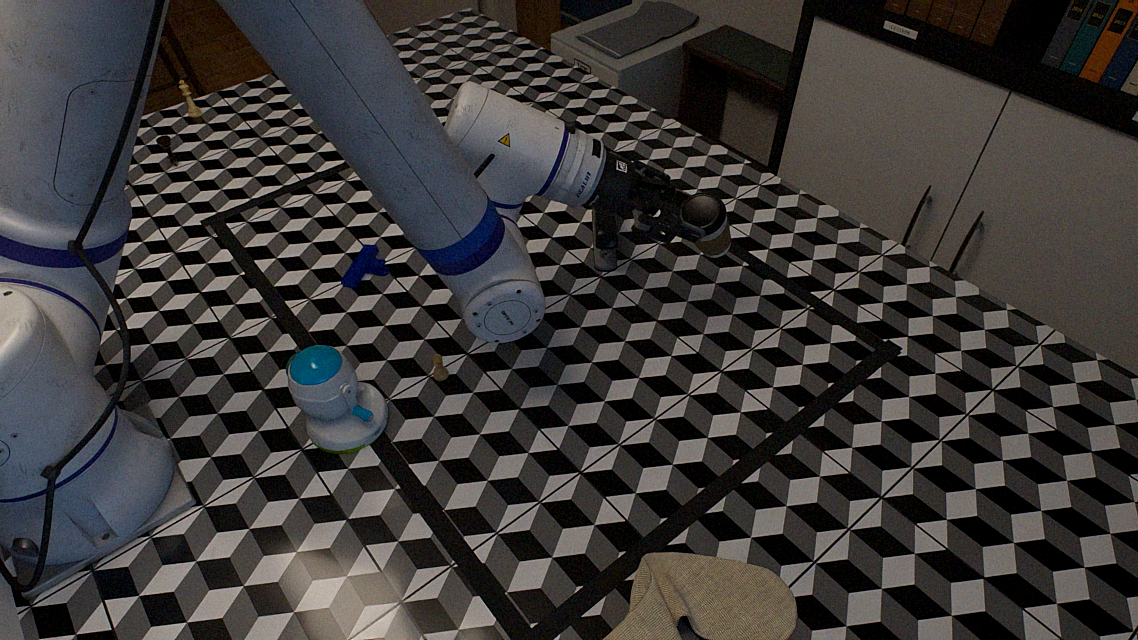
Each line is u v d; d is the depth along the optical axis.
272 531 0.847
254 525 0.853
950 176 1.257
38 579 0.744
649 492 0.872
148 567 0.819
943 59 1.157
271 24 0.545
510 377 1.004
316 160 1.404
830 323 1.063
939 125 1.229
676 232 0.913
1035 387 0.970
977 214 1.250
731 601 0.773
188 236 1.245
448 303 1.112
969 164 1.219
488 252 0.768
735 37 1.885
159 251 1.218
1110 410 0.940
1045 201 1.148
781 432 0.928
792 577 0.793
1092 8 0.995
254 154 1.425
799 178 1.530
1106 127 1.032
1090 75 1.034
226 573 0.812
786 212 1.252
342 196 1.317
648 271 1.153
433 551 0.825
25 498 0.747
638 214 0.909
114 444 0.805
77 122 0.678
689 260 1.169
